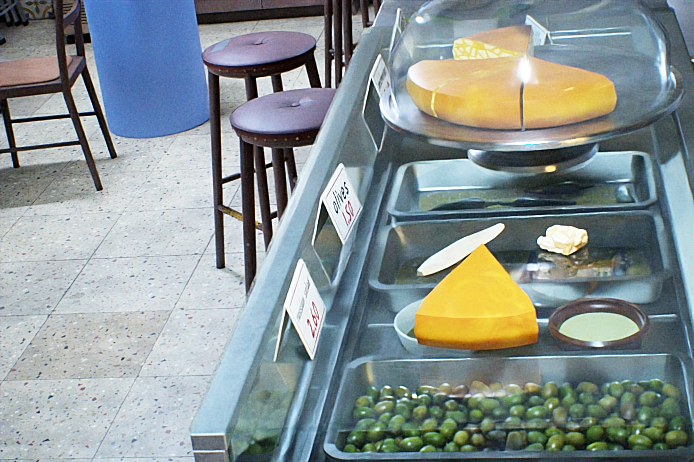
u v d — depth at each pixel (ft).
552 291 4.577
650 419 3.782
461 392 4.081
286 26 22.969
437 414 3.905
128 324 13.159
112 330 13.077
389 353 4.462
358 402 4.011
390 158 5.819
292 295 3.024
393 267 5.022
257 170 12.891
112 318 13.320
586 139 3.587
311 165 4.293
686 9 11.138
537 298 4.600
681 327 4.408
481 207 5.405
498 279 3.017
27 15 25.440
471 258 3.134
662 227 4.831
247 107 11.218
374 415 3.973
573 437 3.719
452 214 5.157
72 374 12.341
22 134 19.066
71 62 16.836
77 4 16.547
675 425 3.714
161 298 13.620
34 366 12.567
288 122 10.748
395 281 4.943
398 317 4.418
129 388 11.984
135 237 15.157
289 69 12.678
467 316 2.904
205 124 18.584
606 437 3.742
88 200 16.386
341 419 3.871
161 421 11.400
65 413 11.701
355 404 4.015
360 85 4.910
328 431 3.819
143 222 15.542
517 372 4.101
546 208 5.101
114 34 17.749
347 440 3.846
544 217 5.026
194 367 12.210
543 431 3.814
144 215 15.737
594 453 3.575
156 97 18.075
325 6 17.980
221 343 12.582
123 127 18.370
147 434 11.231
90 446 11.155
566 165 3.899
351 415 3.991
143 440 11.151
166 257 14.550
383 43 5.595
